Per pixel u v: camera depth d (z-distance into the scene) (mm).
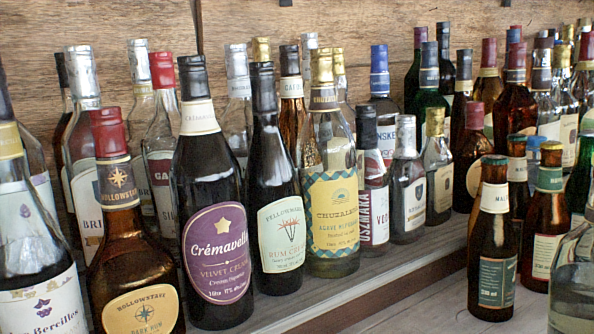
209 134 498
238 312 537
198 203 493
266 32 886
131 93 756
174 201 508
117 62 738
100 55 721
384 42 1069
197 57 484
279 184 560
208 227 500
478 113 811
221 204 499
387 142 839
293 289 603
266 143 559
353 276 644
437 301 681
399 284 679
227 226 508
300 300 590
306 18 934
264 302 592
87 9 701
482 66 1025
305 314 572
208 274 513
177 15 784
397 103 1140
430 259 706
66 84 620
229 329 538
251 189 567
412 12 1105
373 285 638
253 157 566
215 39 827
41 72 676
